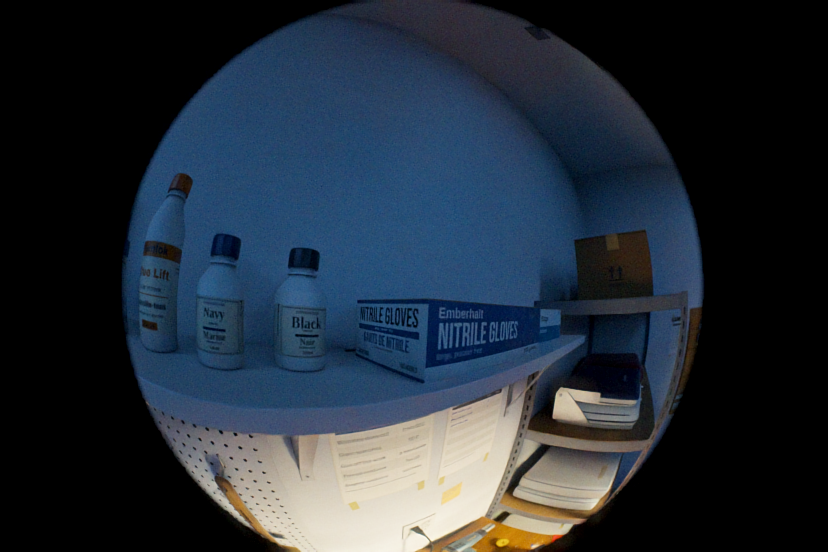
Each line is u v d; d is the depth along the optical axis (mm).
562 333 880
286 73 238
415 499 369
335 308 320
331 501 258
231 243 139
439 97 497
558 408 595
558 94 688
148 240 73
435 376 184
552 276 806
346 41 309
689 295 505
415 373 185
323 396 128
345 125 332
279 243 274
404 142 409
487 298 523
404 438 369
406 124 416
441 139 476
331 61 296
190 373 86
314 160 302
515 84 747
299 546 131
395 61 411
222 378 106
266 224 262
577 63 336
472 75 673
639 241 393
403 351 200
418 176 424
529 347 300
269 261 265
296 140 281
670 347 655
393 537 310
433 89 487
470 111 581
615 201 1183
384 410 132
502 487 580
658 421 176
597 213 1354
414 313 194
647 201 880
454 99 540
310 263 191
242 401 87
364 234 353
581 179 1447
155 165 92
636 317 1028
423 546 362
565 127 956
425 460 394
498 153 638
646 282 373
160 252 87
